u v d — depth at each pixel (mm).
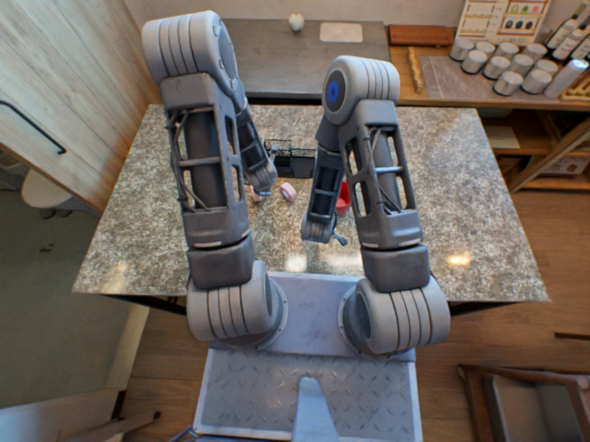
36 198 1377
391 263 364
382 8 1422
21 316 1530
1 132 736
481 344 1462
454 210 947
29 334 1486
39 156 844
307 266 853
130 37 1240
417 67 1314
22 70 783
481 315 1531
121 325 1509
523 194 1911
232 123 381
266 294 393
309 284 582
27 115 803
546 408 1203
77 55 966
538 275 838
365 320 392
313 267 851
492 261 859
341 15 1461
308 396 333
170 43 305
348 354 519
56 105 894
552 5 1371
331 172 521
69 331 1493
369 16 1460
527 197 1899
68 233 1773
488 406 1207
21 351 1446
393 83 390
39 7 823
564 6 1372
